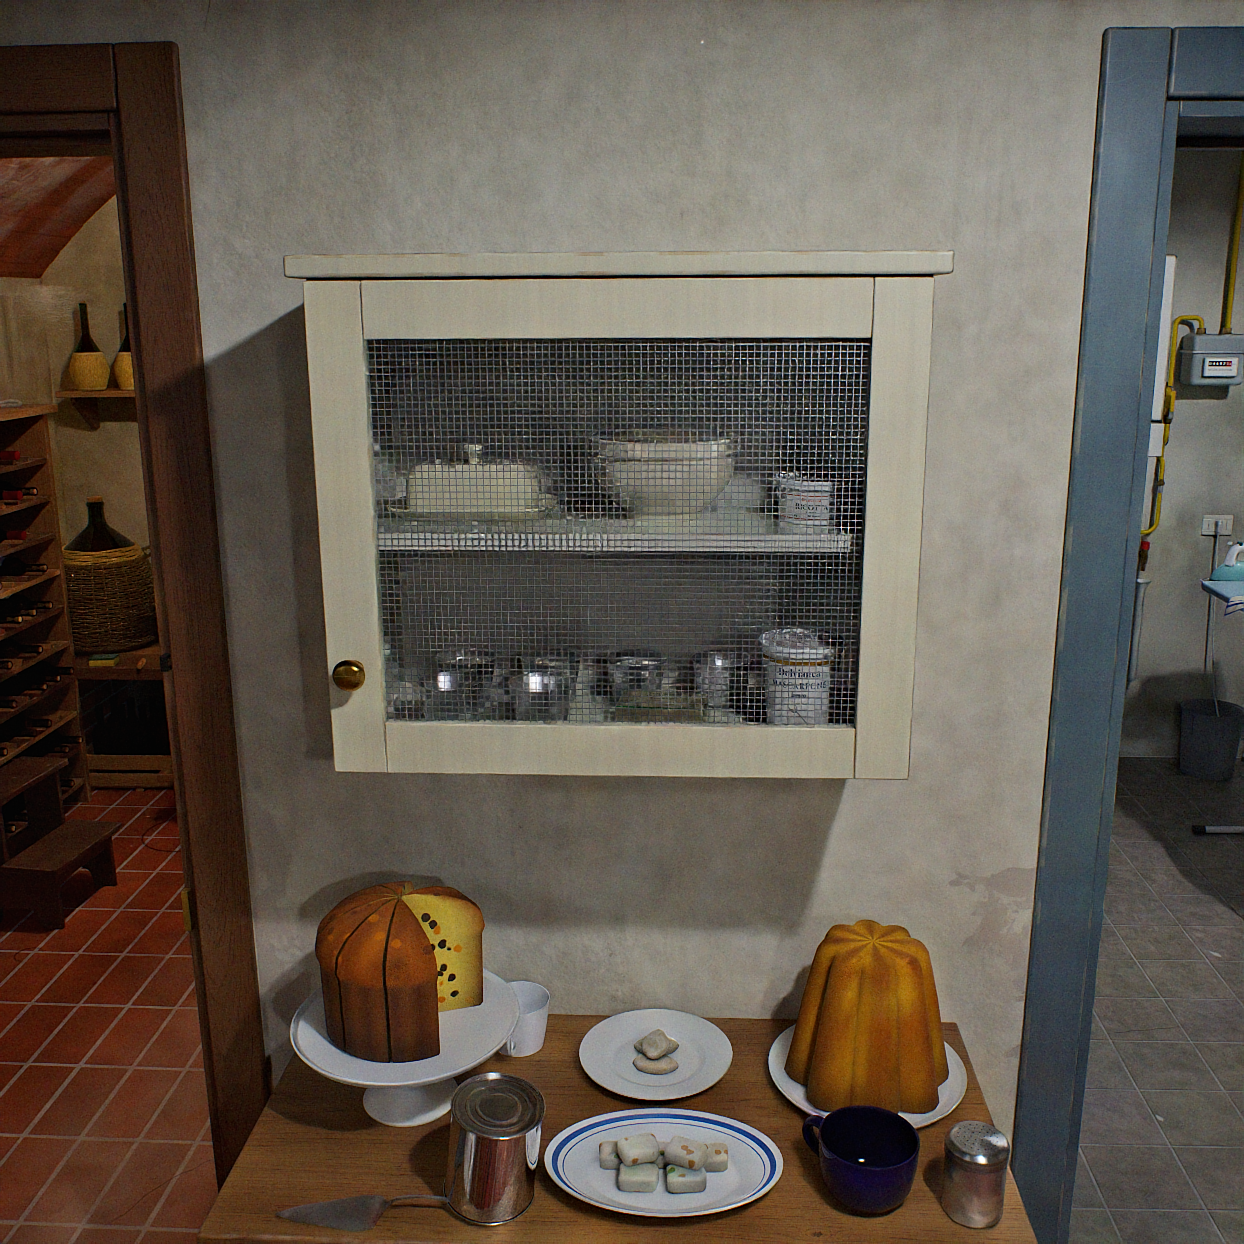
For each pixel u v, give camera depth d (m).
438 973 1.506
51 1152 2.697
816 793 1.623
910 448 1.211
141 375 1.530
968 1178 1.293
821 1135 1.343
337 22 1.420
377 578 1.275
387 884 1.509
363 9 1.416
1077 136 1.412
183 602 1.583
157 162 1.452
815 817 1.631
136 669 4.576
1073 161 1.419
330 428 1.233
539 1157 1.422
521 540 1.285
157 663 4.629
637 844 1.653
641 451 1.233
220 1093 1.760
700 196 1.448
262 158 1.461
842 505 1.237
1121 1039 3.106
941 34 1.393
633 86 1.422
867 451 1.215
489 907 1.686
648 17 1.403
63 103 1.440
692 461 1.295
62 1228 2.470
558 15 1.407
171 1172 2.636
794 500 1.325
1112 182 1.406
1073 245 1.441
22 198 4.199
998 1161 1.286
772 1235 1.298
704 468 1.304
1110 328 1.446
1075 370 1.476
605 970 1.701
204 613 1.585
